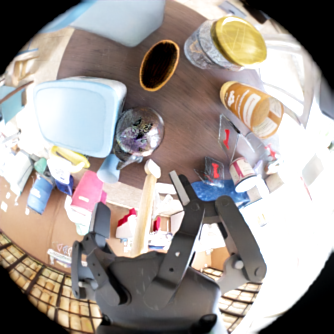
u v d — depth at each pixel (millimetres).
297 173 1662
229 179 428
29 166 1118
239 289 1057
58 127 122
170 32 82
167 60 115
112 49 100
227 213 53
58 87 71
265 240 2513
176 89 180
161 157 329
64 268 894
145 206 230
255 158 324
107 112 120
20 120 527
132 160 240
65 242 1275
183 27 70
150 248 2253
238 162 318
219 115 219
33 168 1385
